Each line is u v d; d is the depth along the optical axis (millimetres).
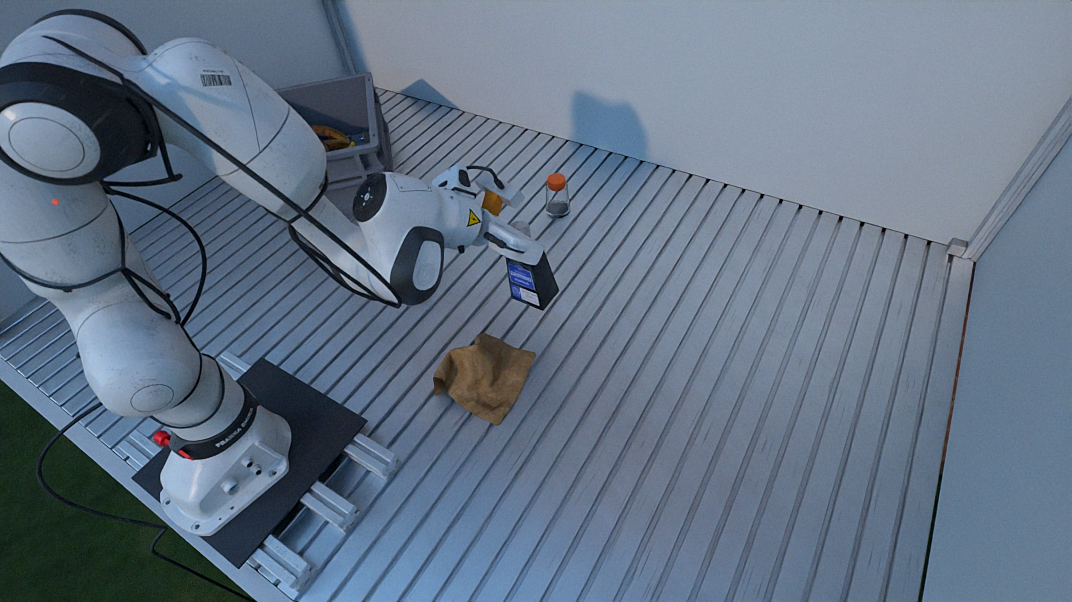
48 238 555
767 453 948
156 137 508
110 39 522
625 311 1176
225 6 1469
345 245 553
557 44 1404
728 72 1223
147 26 1333
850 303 1145
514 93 1591
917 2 963
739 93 1243
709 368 1067
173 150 1488
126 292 694
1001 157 1058
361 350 1156
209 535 876
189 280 1333
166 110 476
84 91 453
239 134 547
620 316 1181
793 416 1002
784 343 1092
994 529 676
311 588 858
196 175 1566
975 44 960
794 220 1336
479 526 902
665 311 1166
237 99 537
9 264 568
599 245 1328
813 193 1316
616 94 1414
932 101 1054
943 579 752
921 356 1050
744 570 831
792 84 1169
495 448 990
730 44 1180
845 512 875
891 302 1139
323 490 919
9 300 1292
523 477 951
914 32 995
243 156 560
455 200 800
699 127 1355
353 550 891
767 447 955
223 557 902
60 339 1238
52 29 486
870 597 796
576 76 1440
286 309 1248
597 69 1393
